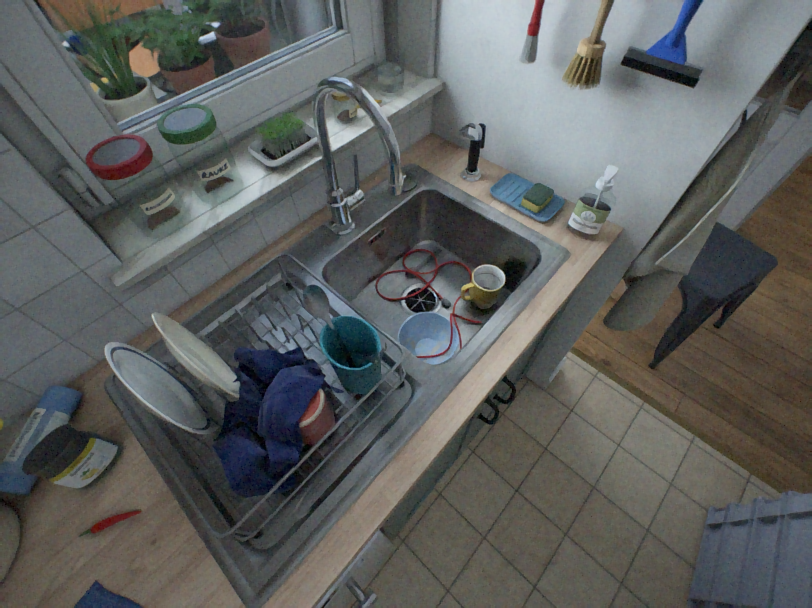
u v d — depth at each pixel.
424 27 0.926
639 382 1.637
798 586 0.924
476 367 0.722
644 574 1.269
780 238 2.061
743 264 1.420
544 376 1.561
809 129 1.446
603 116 0.789
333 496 0.605
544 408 1.587
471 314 0.998
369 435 0.662
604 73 0.739
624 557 1.296
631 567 1.281
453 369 0.719
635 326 1.104
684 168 0.745
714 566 1.196
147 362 0.637
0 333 0.597
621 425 1.539
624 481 1.426
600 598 1.238
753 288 1.496
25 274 0.578
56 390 0.667
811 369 1.647
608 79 0.741
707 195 0.775
